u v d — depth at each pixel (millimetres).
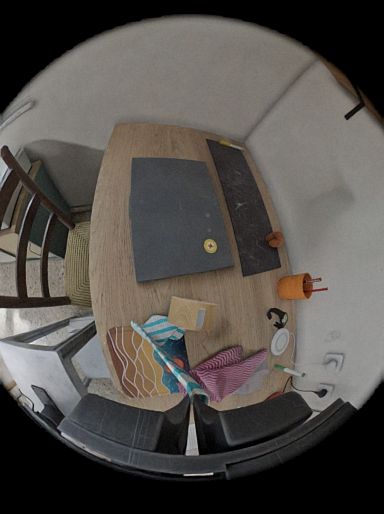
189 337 294
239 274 376
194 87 310
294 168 394
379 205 119
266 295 390
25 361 95
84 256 509
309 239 388
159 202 327
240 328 337
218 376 259
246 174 502
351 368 122
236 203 436
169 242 311
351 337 183
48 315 650
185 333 294
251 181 499
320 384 210
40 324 590
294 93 228
